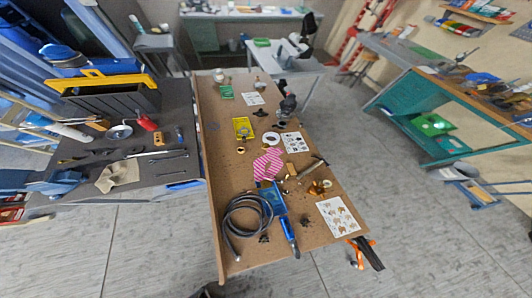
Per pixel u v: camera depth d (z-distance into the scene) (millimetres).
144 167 777
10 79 1750
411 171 1849
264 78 1330
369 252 1142
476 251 1388
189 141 889
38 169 1583
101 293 1091
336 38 3342
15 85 1795
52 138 1268
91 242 1254
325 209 709
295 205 712
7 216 1128
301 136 963
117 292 1095
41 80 1811
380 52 1962
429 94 1615
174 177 756
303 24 1299
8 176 561
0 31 1814
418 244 1392
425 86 1628
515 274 1304
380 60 2595
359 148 2009
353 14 2819
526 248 1428
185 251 1258
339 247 1341
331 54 3613
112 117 943
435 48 1923
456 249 1387
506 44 1458
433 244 1400
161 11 2477
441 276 1264
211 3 2515
